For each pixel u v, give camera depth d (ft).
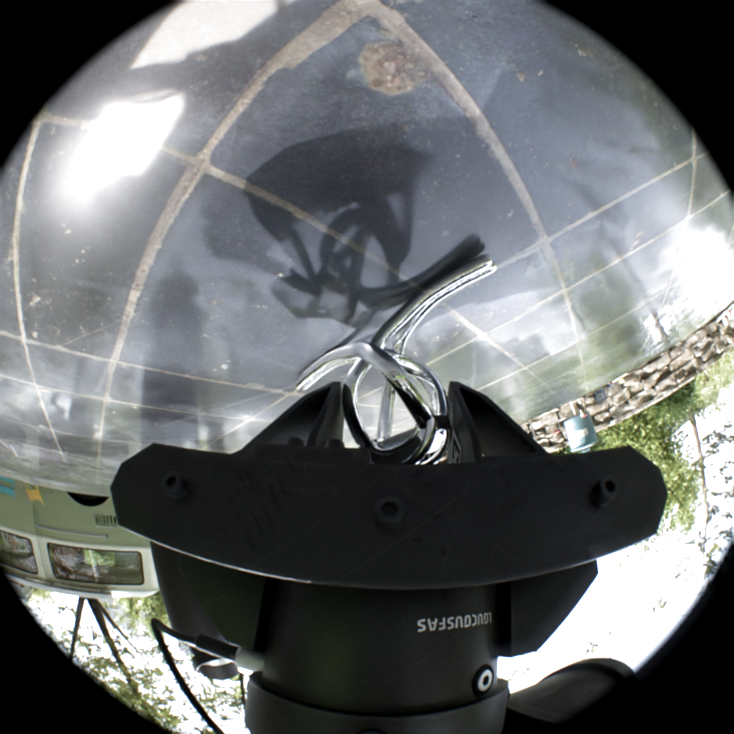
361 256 0.304
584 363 0.904
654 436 10.226
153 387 0.452
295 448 0.191
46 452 0.676
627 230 0.298
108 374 0.379
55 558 5.485
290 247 0.273
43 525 5.601
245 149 0.172
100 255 0.202
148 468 0.167
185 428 0.667
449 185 0.236
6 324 0.194
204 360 0.417
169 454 0.176
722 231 0.251
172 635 0.180
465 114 0.169
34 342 0.250
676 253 0.349
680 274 0.428
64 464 0.854
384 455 0.355
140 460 0.172
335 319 0.399
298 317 0.378
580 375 1.064
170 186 0.177
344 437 1.040
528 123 0.171
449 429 0.343
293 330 0.401
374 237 0.283
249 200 0.214
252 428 0.756
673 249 0.337
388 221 0.267
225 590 0.193
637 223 0.282
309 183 0.214
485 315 0.465
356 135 0.181
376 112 0.165
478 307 0.439
